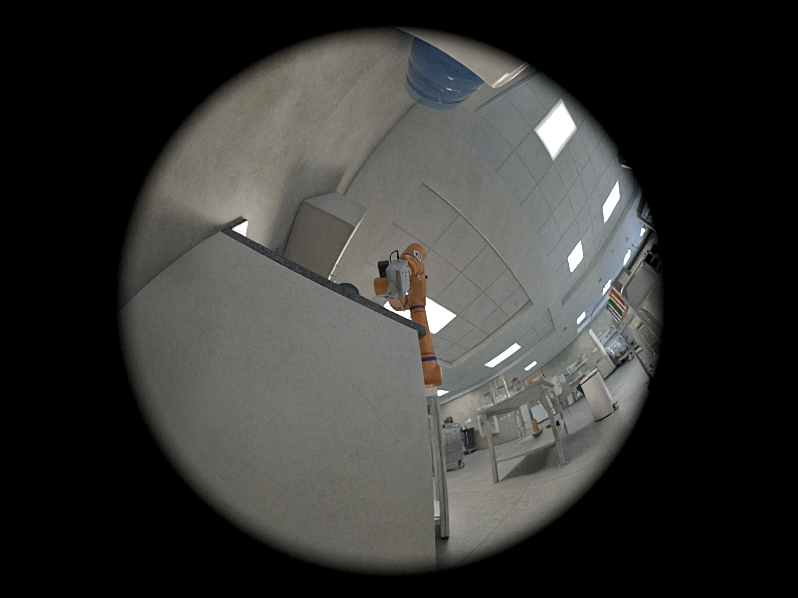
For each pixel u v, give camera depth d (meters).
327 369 0.227
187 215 0.103
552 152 0.808
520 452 0.681
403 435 0.209
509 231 1.635
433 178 1.340
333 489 0.097
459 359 3.633
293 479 0.084
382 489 0.121
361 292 2.441
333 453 0.139
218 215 0.194
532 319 2.712
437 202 1.635
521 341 3.484
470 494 0.550
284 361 0.192
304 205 0.664
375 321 0.365
